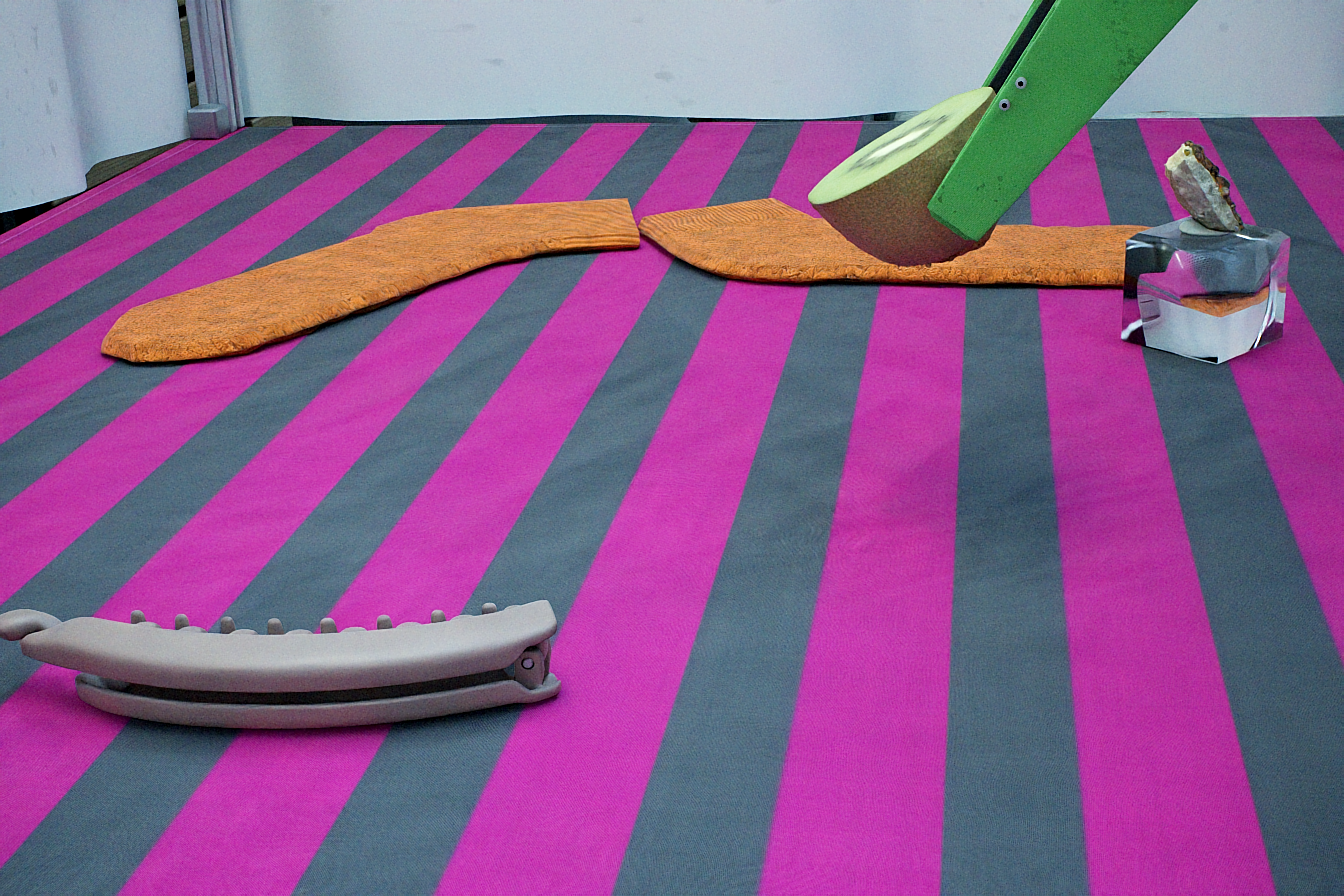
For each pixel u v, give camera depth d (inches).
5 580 19.60
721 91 42.18
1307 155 36.27
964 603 18.15
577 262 30.89
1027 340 25.93
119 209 36.03
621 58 42.77
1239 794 14.71
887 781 15.11
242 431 23.70
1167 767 15.13
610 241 31.36
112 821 15.01
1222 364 24.62
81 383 25.83
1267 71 39.87
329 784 15.42
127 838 14.76
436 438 23.16
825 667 17.01
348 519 20.80
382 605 18.64
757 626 17.86
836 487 21.11
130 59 40.83
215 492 21.74
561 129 41.88
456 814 14.90
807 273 28.87
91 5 39.74
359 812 14.99
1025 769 15.19
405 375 25.58
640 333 26.98
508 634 16.26
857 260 29.18
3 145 35.92
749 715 16.23
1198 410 23.00
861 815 14.64
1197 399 23.38
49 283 30.99
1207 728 15.70
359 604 18.69
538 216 32.84
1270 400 23.24
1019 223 32.15
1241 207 32.58
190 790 15.42
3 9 35.39
